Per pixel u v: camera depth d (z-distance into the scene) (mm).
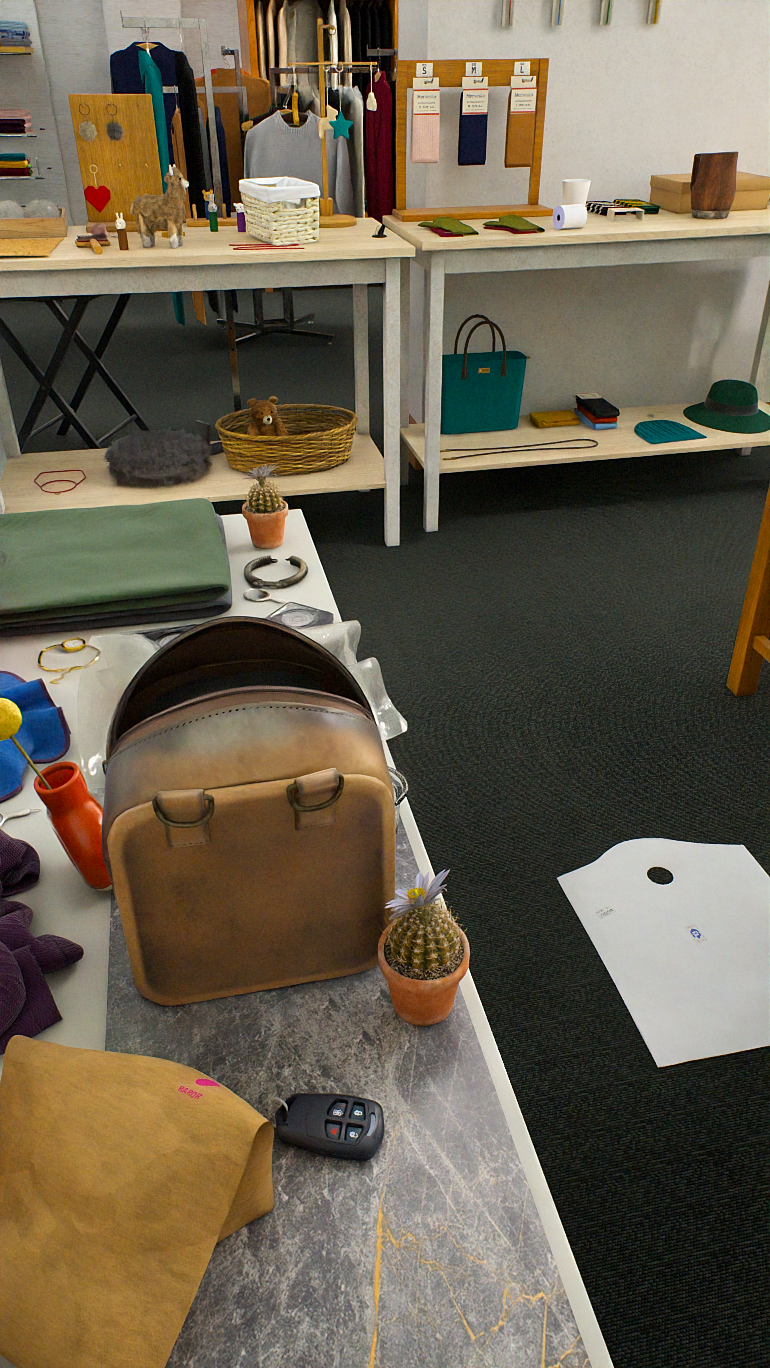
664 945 1763
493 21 3107
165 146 3054
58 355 3550
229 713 566
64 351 3537
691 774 2187
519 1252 530
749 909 1833
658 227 2983
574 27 3163
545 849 1981
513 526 3356
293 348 5432
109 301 6465
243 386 4807
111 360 5216
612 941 1767
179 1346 494
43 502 2974
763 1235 1341
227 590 1121
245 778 563
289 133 4723
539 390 3755
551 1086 1527
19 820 835
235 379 3671
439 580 3010
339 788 568
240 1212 530
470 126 3117
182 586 1111
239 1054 634
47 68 6516
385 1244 534
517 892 1879
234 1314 506
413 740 2300
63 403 3665
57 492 3037
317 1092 611
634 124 3345
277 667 687
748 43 3295
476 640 2697
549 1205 554
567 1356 490
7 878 767
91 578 1140
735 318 3774
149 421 4344
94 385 4820
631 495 3585
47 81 6475
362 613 2832
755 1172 1414
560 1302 510
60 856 797
